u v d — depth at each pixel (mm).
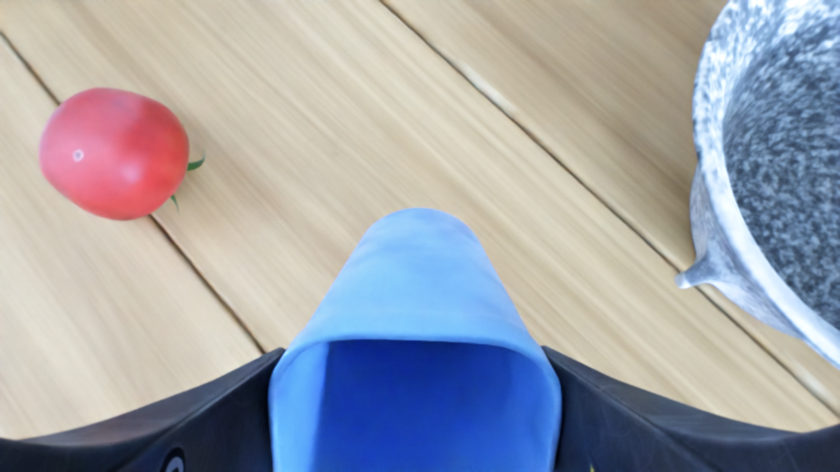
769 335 261
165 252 283
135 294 278
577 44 307
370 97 303
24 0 330
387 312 117
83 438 69
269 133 299
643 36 307
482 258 164
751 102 237
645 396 93
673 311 266
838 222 266
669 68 301
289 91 306
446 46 310
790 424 250
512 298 271
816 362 257
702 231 218
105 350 271
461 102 300
